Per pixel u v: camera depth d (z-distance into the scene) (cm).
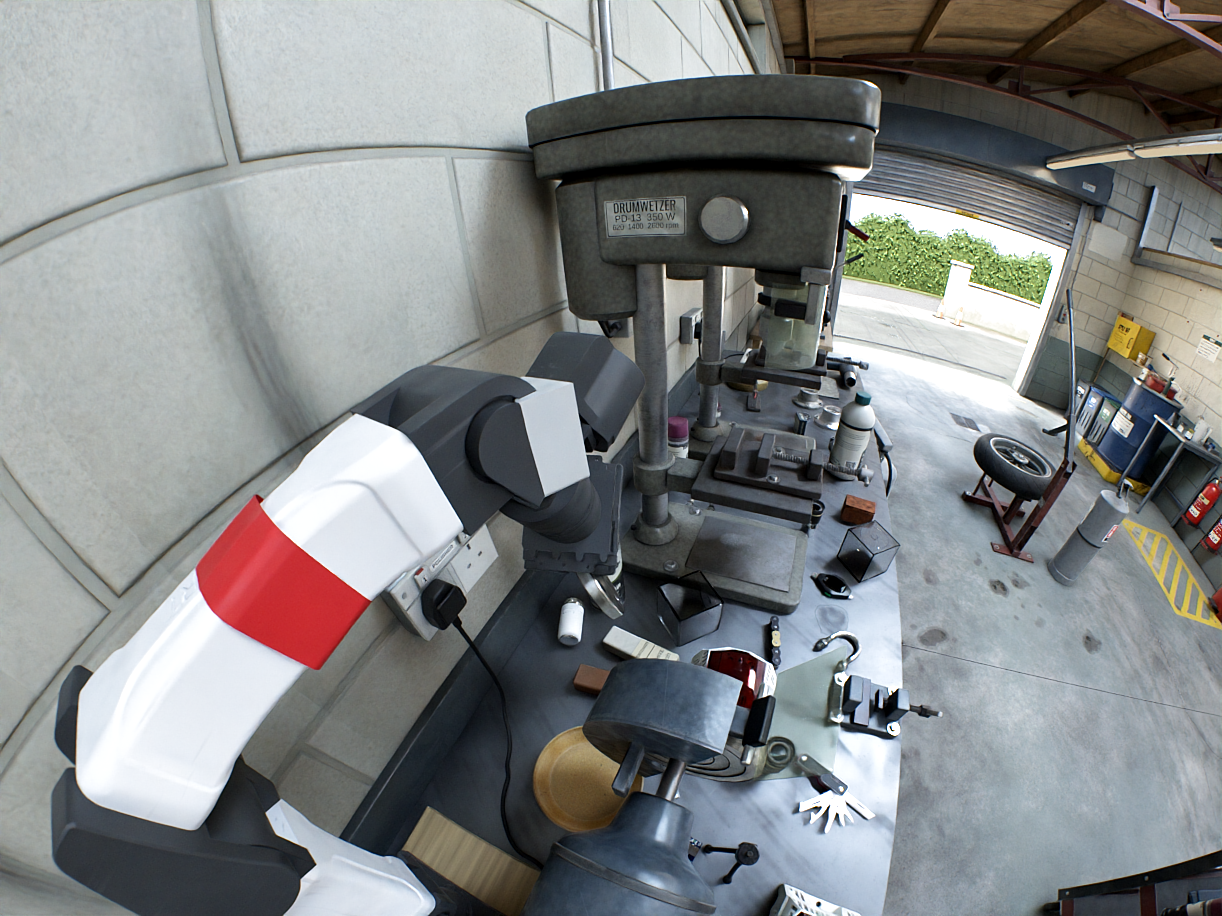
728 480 58.7
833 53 190.7
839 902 33.9
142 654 7.7
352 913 17.5
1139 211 158.7
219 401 18.9
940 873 86.6
